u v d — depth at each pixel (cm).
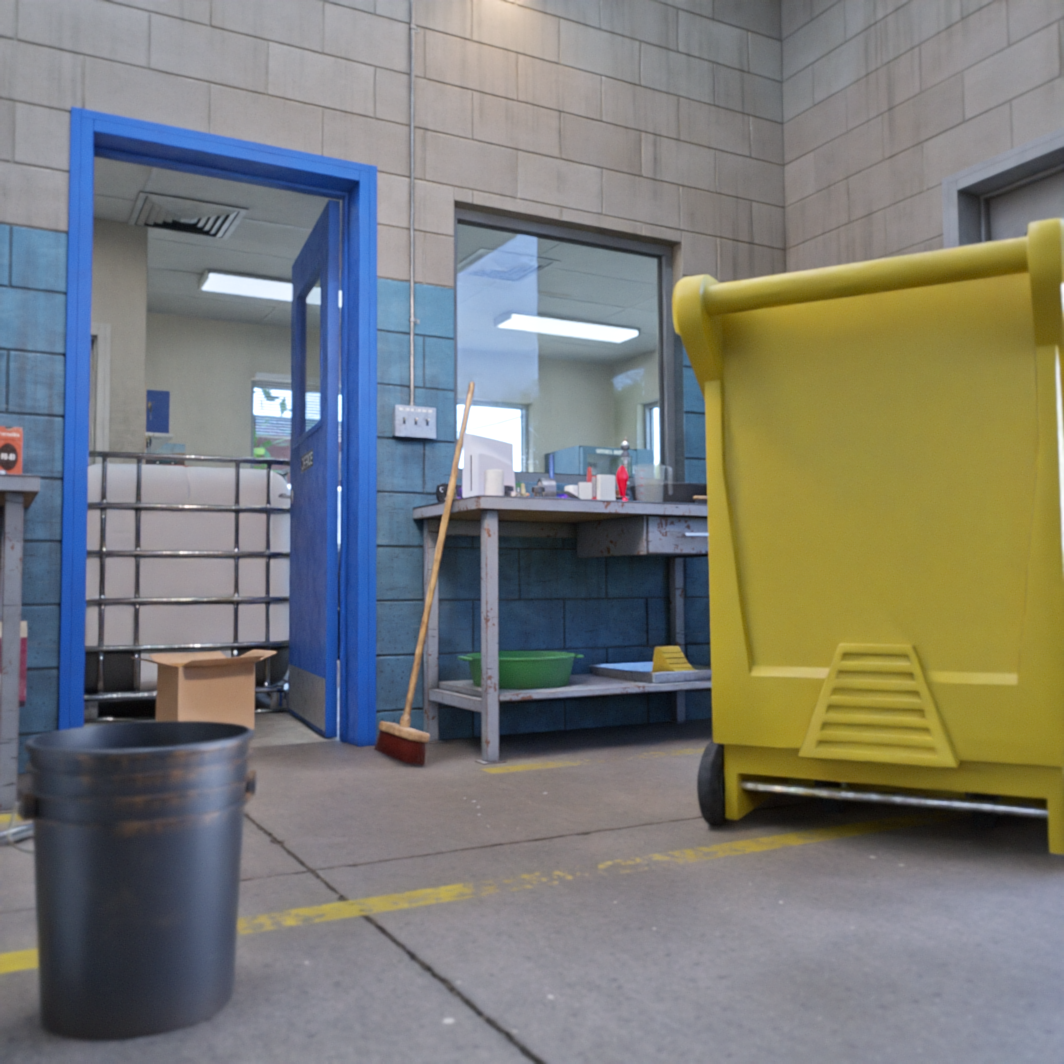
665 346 460.5
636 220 448.0
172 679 408.3
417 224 399.0
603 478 366.0
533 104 426.7
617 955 161.3
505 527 403.2
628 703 432.7
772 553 239.9
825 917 179.1
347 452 393.4
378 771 325.3
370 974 154.0
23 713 326.1
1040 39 371.1
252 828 248.6
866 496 230.0
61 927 132.9
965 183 396.9
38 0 339.4
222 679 415.2
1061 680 208.5
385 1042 130.8
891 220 430.7
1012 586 215.2
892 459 227.5
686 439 454.3
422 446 395.1
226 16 368.3
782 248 486.7
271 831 245.4
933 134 412.4
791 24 487.4
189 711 405.8
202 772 137.2
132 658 458.9
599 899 190.3
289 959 160.4
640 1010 140.3
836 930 172.3
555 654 390.6
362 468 381.9
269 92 374.2
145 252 617.2
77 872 132.1
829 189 463.0
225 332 836.7
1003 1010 139.5
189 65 361.3
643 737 395.4
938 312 223.8
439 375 400.0
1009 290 217.1
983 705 215.3
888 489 227.8
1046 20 369.2
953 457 221.5
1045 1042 129.7
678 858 218.6
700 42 469.9
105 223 607.5
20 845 233.4
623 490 376.6
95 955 131.6
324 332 409.2
